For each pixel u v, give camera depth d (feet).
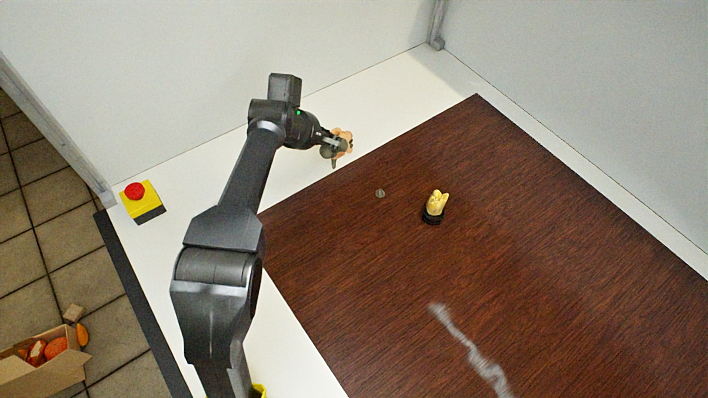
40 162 6.698
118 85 2.538
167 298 2.603
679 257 2.930
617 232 3.029
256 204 1.568
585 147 3.390
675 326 2.635
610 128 3.122
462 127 3.572
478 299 2.689
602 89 3.024
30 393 4.483
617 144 3.138
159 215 2.944
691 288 2.794
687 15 2.362
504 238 2.959
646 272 2.850
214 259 1.344
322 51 3.433
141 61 2.520
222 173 3.181
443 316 2.614
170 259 2.755
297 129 2.233
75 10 2.096
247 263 1.348
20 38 2.030
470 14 3.705
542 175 3.307
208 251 1.373
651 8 2.500
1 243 5.844
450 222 3.016
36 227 6.018
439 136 3.499
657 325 2.635
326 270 2.759
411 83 3.872
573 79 3.180
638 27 2.614
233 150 3.316
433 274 2.776
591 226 3.049
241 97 3.244
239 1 2.640
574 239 2.979
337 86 3.803
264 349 2.454
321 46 3.384
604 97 3.041
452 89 3.850
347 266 2.783
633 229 3.050
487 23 3.599
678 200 2.947
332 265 2.782
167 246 2.809
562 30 3.057
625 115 2.974
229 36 2.781
